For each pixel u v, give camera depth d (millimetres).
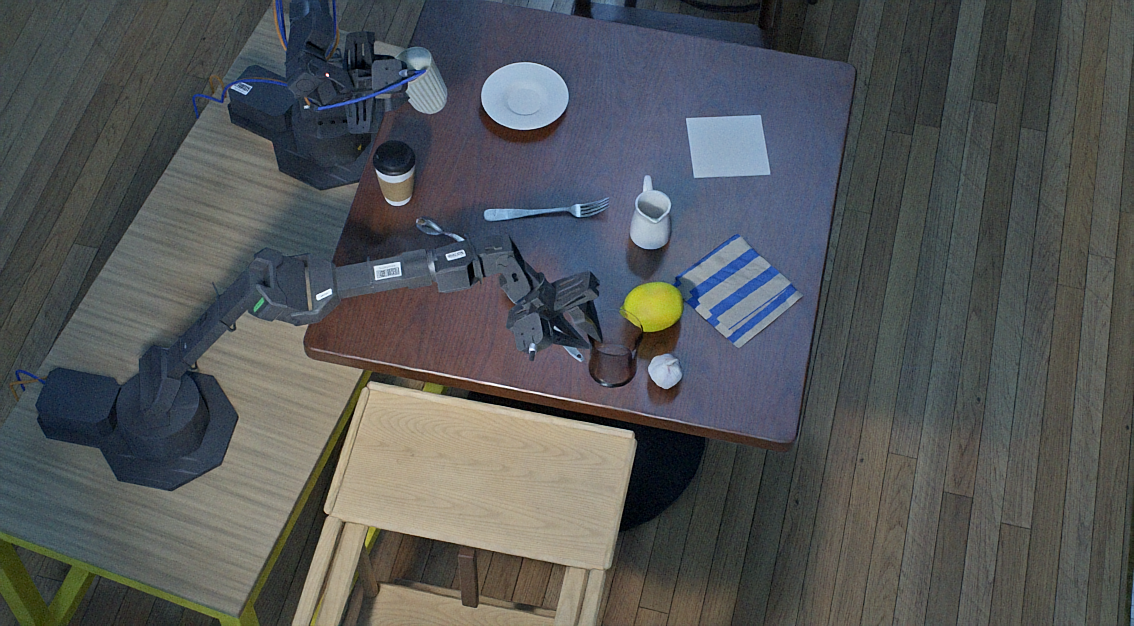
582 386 2582
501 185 2788
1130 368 3503
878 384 3471
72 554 2548
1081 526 3304
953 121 3854
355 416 2507
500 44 2956
